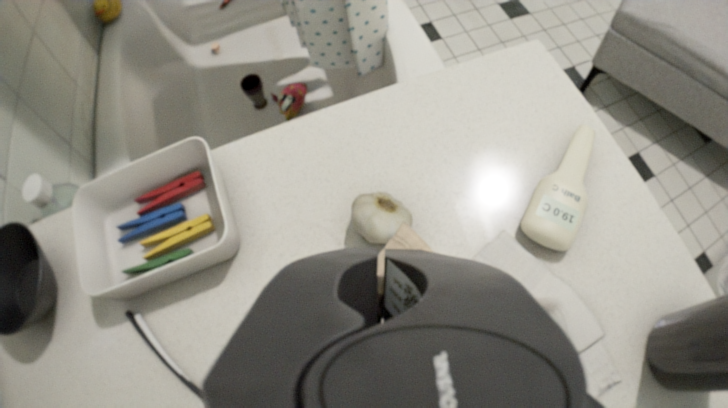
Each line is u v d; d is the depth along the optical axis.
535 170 0.375
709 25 1.065
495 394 0.053
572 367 0.059
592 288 0.320
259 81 1.117
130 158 0.631
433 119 0.398
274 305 0.077
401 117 0.397
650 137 1.364
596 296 0.316
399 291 0.119
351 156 0.373
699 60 1.034
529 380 0.056
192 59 1.233
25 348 0.239
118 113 0.670
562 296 0.309
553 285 0.317
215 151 0.366
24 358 0.233
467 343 0.068
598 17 1.672
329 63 0.850
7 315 0.231
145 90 0.839
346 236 0.334
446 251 0.332
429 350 0.065
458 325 0.075
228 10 1.382
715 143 1.369
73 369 0.242
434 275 0.102
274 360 0.057
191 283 0.301
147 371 0.257
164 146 0.838
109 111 0.668
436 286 0.094
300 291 0.085
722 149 1.357
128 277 0.294
